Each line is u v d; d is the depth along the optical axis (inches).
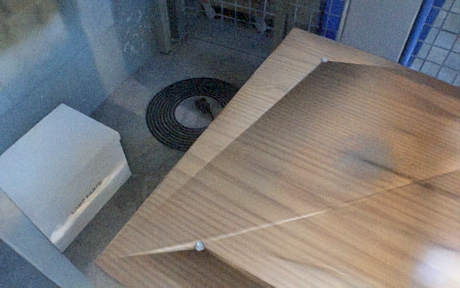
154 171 34.72
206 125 38.67
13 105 29.37
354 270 10.53
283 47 18.00
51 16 29.56
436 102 15.49
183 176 12.80
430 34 51.94
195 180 12.69
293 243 11.14
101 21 35.72
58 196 25.81
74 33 32.91
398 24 19.73
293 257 10.84
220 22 44.46
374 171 12.92
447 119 14.78
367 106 15.21
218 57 46.68
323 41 18.44
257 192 12.37
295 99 15.43
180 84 42.94
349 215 11.76
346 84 16.15
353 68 16.96
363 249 10.96
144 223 11.58
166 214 11.80
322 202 12.10
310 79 16.34
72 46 33.35
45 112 33.29
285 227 11.50
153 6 41.61
